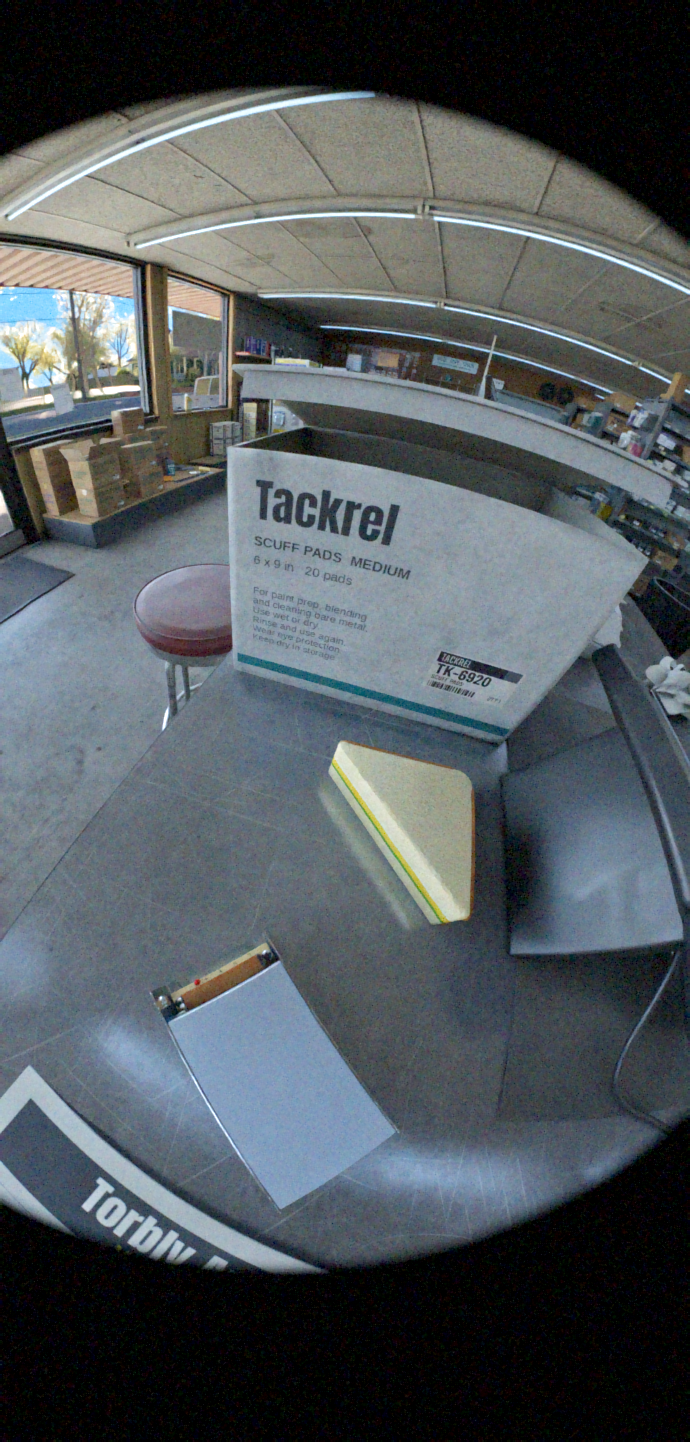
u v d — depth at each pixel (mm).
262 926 185
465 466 300
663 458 2249
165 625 708
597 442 124
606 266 955
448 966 169
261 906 194
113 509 2644
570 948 137
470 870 174
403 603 231
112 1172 74
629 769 166
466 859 179
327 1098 101
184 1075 121
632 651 446
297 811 242
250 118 498
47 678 1588
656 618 1706
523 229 973
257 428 5055
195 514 3282
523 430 138
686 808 107
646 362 1973
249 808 241
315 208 1199
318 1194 78
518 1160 79
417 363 5563
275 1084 105
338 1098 101
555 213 726
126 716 1473
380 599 235
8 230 1018
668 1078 86
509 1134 91
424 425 217
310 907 195
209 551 2671
